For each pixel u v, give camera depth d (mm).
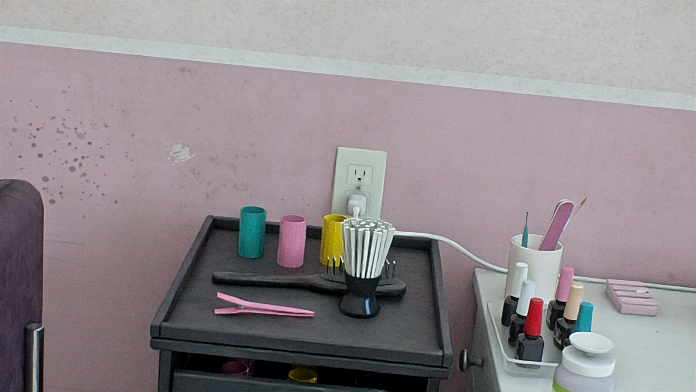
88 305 1662
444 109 1554
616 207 1586
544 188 1582
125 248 1633
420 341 1251
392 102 1554
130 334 1673
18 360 1232
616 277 1616
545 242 1430
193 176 1597
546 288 1456
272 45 1537
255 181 1595
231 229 1554
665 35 1512
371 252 1272
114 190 1608
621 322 1455
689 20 1505
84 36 1544
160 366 1212
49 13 1536
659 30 1510
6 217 1179
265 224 1455
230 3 1523
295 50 1538
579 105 1545
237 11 1525
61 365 1693
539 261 1440
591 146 1561
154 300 1656
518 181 1580
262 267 1427
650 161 1564
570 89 1539
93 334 1676
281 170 1589
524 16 1512
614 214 1589
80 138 1587
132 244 1631
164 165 1594
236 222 1549
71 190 1610
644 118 1546
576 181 1577
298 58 1541
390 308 1335
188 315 1259
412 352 1185
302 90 1554
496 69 1535
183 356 1299
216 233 1536
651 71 1527
